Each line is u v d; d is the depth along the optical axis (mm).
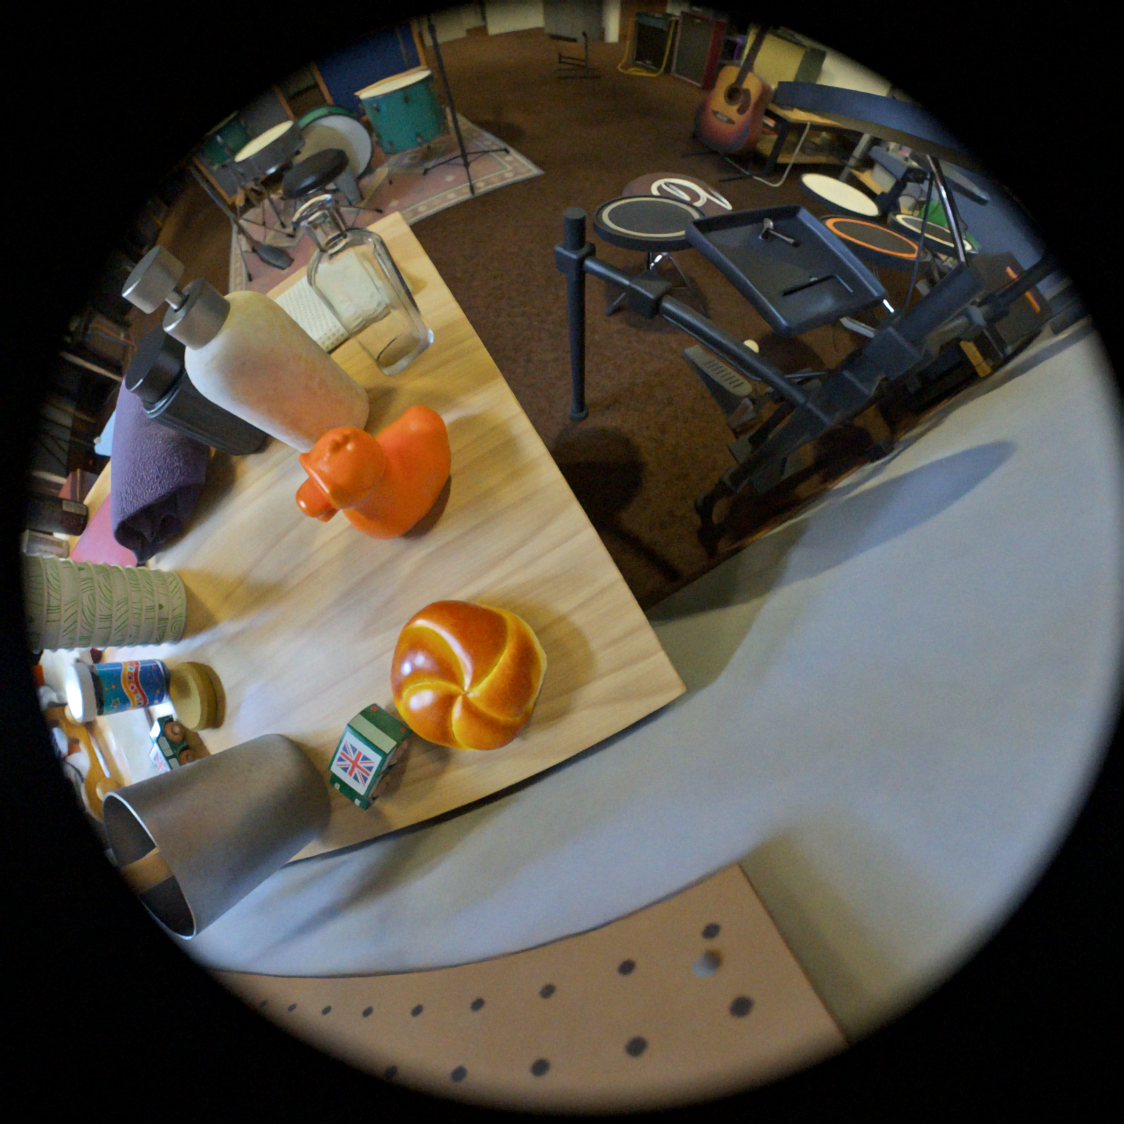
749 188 1377
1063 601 74
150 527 222
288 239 1365
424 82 856
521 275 1271
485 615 210
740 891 73
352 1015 55
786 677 202
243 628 241
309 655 239
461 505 252
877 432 1187
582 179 1367
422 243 1312
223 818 127
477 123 1496
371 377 266
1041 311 683
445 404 261
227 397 143
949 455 380
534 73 1657
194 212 1569
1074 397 170
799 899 67
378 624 242
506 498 252
